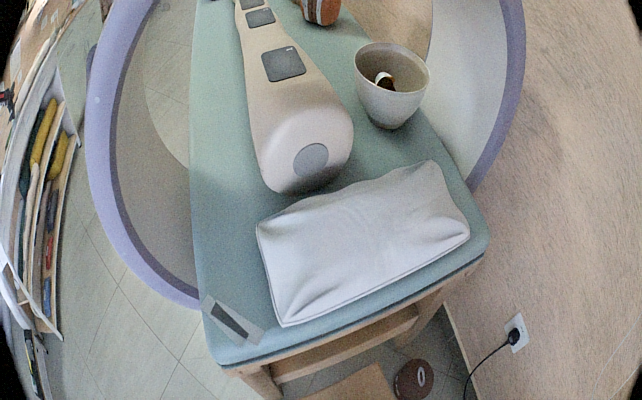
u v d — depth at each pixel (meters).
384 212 0.461
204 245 0.490
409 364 0.900
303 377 0.954
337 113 0.455
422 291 0.513
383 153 0.606
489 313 0.757
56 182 1.166
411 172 0.526
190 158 0.592
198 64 0.763
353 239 0.439
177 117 1.572
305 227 0.445
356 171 0.580
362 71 0.649
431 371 0.884
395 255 0.442
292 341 0.441
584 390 0.301
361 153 0.603
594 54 0.248
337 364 0.982
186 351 0.958
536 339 0.546
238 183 0.557
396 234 0.447
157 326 0.988
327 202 0.468
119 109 0.265
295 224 0.450
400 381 0.874
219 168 0.574
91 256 1.091
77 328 0.876
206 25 0.893
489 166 0.617
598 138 0.302
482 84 0.551
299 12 0.917
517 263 0.620
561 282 0.459
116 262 1.100
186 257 0.557
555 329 0.473
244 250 0.490
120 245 0.360
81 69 1.461
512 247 0.634
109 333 0.923
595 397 0.231
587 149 0.343
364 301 0.460
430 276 0.491
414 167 0.534
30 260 0.590
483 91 0.556
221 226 0.510
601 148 0.297
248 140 0.612
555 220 0.472
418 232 0.452
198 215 0.519
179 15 2.350
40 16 0.464
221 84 0.709
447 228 0.463
